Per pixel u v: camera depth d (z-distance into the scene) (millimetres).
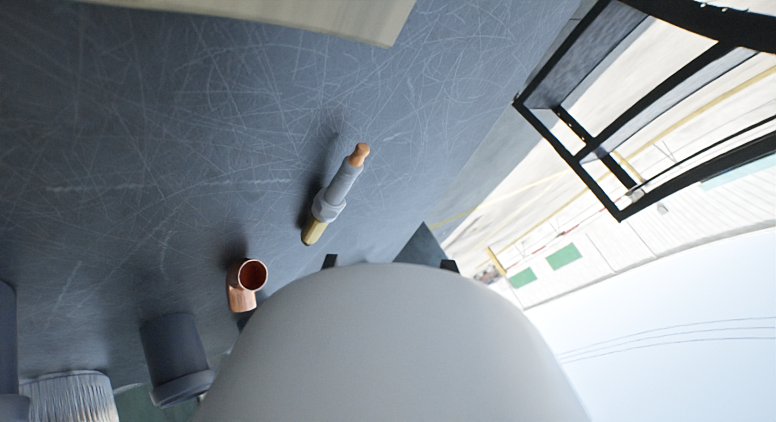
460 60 97
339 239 203
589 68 1407
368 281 52
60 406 167
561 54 1190
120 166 75
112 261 109
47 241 83
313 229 147
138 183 84
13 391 76
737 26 801
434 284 51
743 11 791
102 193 80
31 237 78
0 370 73
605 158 1536
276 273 206
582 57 1276
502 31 91
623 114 1059
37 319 116
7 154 55
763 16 776
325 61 77
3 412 68
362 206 173
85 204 80
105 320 149
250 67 69
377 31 62
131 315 159
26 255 83
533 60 113
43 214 74
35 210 71
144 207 94
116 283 124
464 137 152
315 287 56
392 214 206
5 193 62
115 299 135
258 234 147
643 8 920
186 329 186
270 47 66
